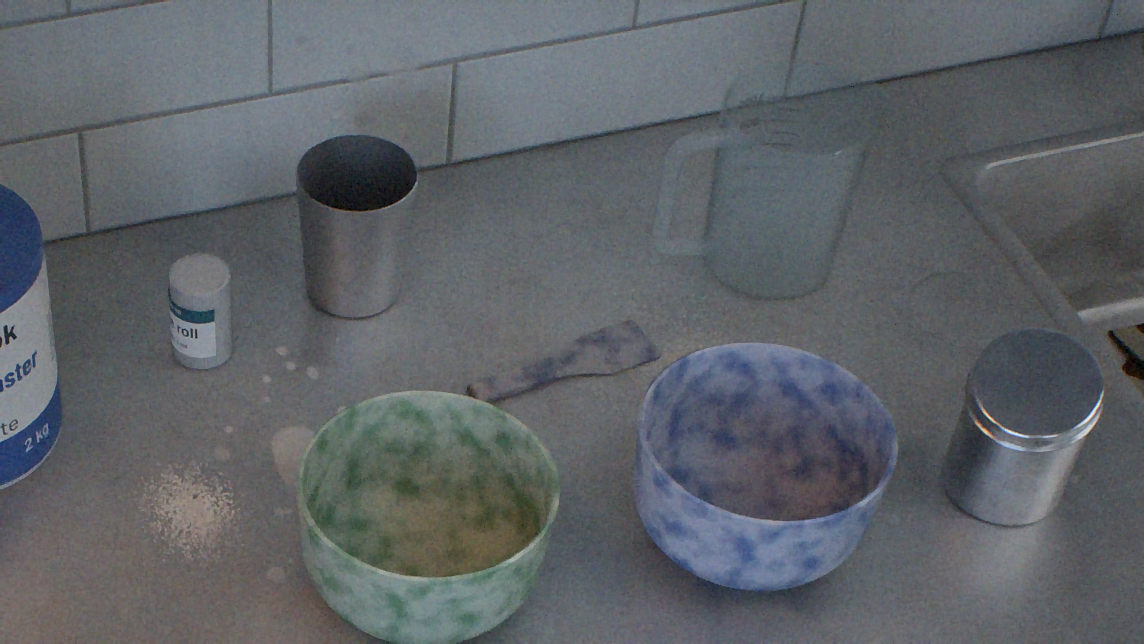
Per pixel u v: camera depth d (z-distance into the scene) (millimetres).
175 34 1555
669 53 1709
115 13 1527
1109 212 1814
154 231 1674
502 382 1558
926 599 1435
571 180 1716
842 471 1466
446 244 1665
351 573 1332
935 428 1538
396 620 1349
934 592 1439
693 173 1722
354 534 1453
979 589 1441
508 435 1411
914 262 1654
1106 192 1794
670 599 1434
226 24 1562
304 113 1645
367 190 1609
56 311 1615
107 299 1623
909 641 1411
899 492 1498
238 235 1672
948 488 1491
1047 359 1414
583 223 1682
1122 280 1890
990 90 1794
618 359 1578
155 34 1550
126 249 1660
